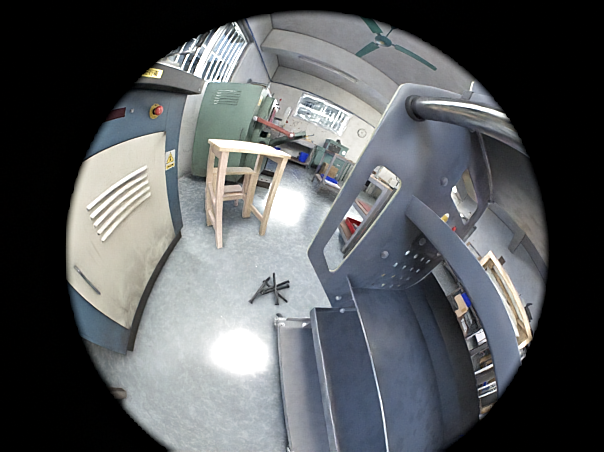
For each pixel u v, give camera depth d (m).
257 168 0.872
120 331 0.151
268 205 0.892
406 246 0.241
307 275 0.980
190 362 0.346
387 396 0.149
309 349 0.518
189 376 0.299
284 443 0.215
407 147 0.109
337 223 0.185
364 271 0.283
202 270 0.673
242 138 1.028
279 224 1.268
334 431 0.141
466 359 0.145
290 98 2.603
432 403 0.123
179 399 0.195
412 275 0.349
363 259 0.252
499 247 1.756
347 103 2.768
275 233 1.158
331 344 0.349
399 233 0.212
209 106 0.668
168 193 0.454
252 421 0.269
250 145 0.625
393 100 0.070
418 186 0.147
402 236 0.219
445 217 0.485
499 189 0.092
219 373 0.379
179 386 0.240
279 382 0.453
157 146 0.238
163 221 0.466
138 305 0.302
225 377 0.378
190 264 0.656
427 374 0.195
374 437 0.132
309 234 1.343
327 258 1.198
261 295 0.741
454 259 0.098
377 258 0.256
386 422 0.103
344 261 0.251
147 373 0.179
